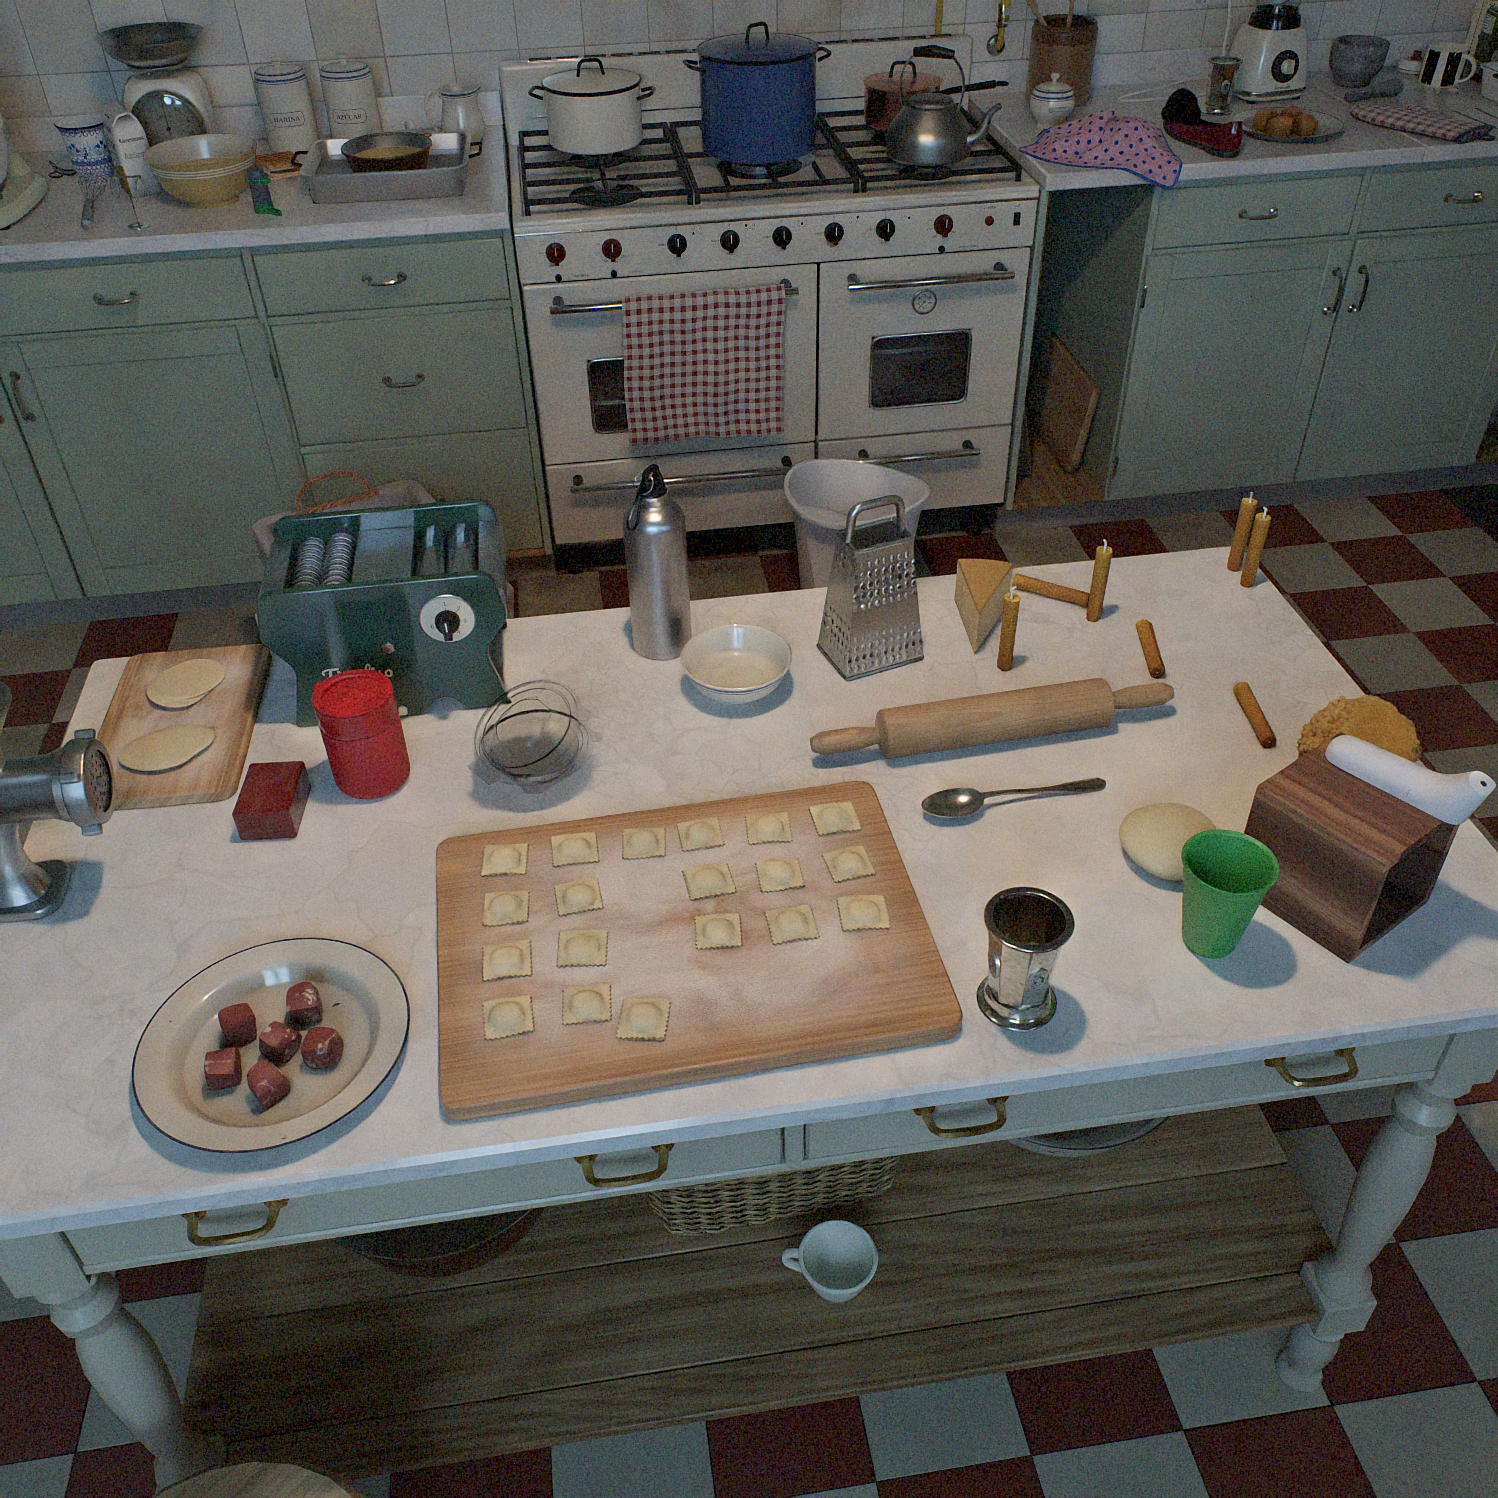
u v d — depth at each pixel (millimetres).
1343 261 3077
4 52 3006
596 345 2954
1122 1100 1312
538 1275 1725
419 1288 1712
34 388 2816
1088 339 3382
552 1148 1152
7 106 3071
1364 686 2959
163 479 2984
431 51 3128
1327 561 3350
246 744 1550
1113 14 3302
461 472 3092
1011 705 1508
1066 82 3182
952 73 3242
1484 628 3117
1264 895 1230
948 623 1727
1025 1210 1779
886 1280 1708
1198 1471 1718
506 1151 1145
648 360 2913
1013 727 1509
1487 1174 2035
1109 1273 1710
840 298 2972
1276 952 1293
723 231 2844
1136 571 1812
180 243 2677
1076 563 1831
